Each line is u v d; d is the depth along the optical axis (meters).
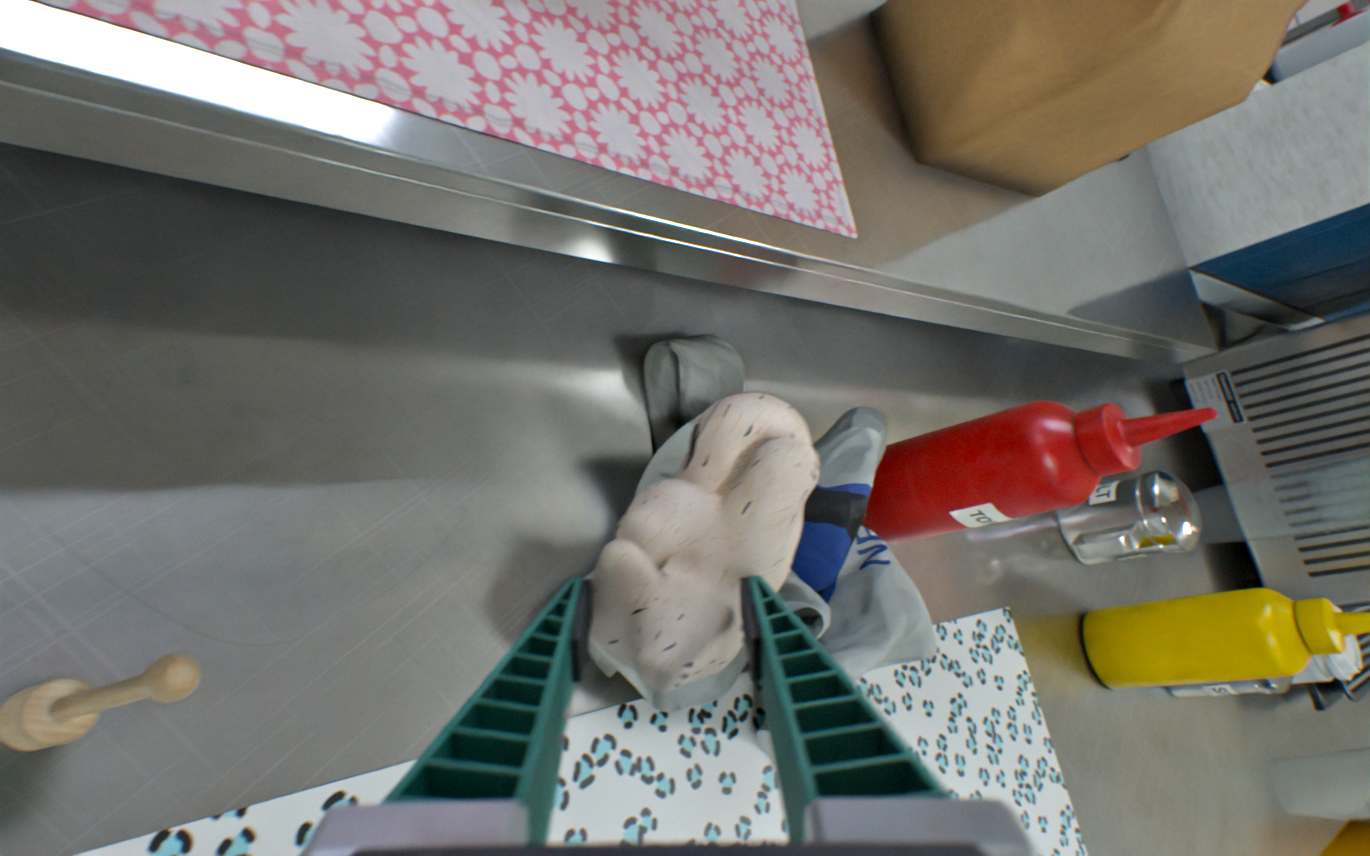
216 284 0.398
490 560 0.446
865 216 0.564
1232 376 1.181
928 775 0.141
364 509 0.410
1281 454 1.147
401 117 0.340
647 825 0.461
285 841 0.350
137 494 0.352
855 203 0.560
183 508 0.361
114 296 0.368
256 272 0.411
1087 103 0.603
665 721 0.488
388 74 0.342
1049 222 0.778
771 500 0.225
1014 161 0.680
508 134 0.374
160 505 0.356
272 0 0.317
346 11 0.337
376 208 0.367
